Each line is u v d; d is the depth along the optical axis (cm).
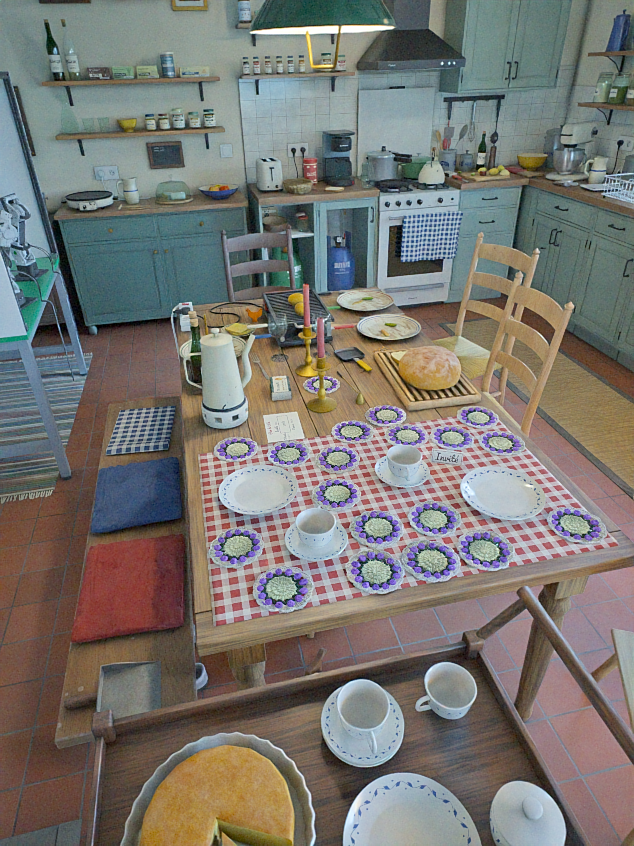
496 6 373.7
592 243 360.3
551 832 77.5
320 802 88.1
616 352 359.1
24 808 150.7
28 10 348.4
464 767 91.9
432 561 119.7
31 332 242.0
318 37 388.4
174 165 407.1
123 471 194.8
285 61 391.3
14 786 155.4
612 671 179.2
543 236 408.5
